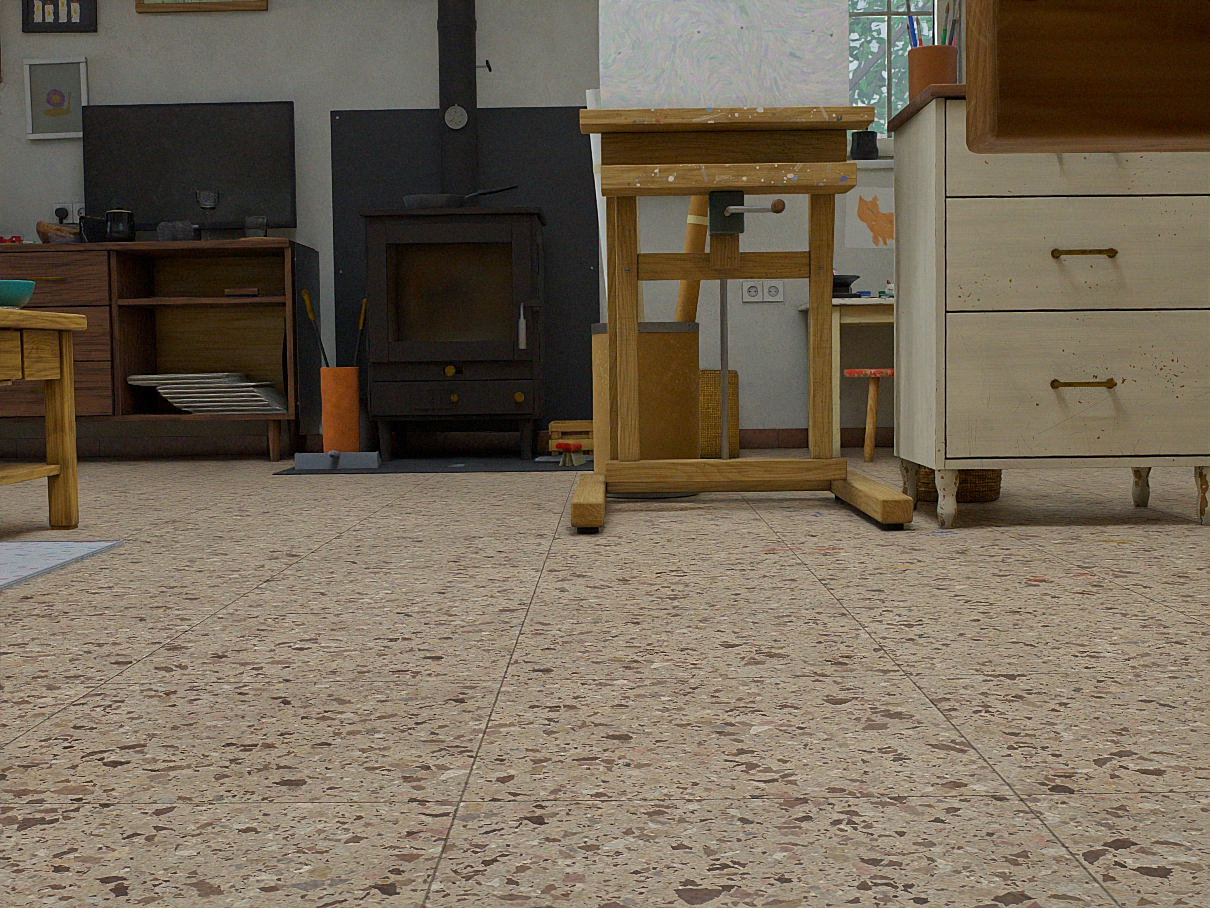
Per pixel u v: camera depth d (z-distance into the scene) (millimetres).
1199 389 2625
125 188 4969
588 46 5041
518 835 967
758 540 2532
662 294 5096
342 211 5084
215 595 1999
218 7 5019
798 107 2851
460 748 1189
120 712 1325
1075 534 2552
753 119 2854
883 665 1488
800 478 3010
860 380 5109
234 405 4774
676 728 1245
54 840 965
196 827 991
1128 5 319
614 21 2905
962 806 1015
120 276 4737
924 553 2334
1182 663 1473
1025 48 320
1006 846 930
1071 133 322
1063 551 2333
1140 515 2839
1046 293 2617
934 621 1731
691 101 2914
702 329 5102
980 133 331
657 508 3103
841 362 5105
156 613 1858
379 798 1054
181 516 3063
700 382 4621
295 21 5045
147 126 4954
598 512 2637
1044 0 319
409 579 2127
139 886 878
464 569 2223
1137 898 836
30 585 2110
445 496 3448
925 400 2715
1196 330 2618
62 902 852
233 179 4964
